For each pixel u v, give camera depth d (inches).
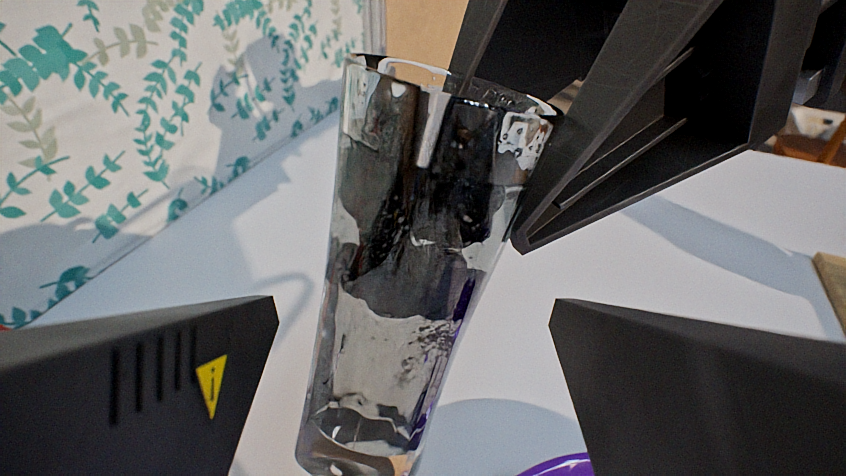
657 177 5.22
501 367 13.35
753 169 24.12
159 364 2.62
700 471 2.32
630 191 5.24
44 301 14.31
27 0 11.81
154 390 2.59
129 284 15.55
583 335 4.01
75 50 13.31
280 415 11.88
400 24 38.03
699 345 2.36
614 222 19.59
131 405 2.37
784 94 4.84
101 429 2.13
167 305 14.84
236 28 19.12
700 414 2.33
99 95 14.36
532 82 6.67
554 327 4.86
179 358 2.85
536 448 11.40
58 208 14.03
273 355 13.41
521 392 12.70
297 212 19.37
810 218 20.43
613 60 4.36
